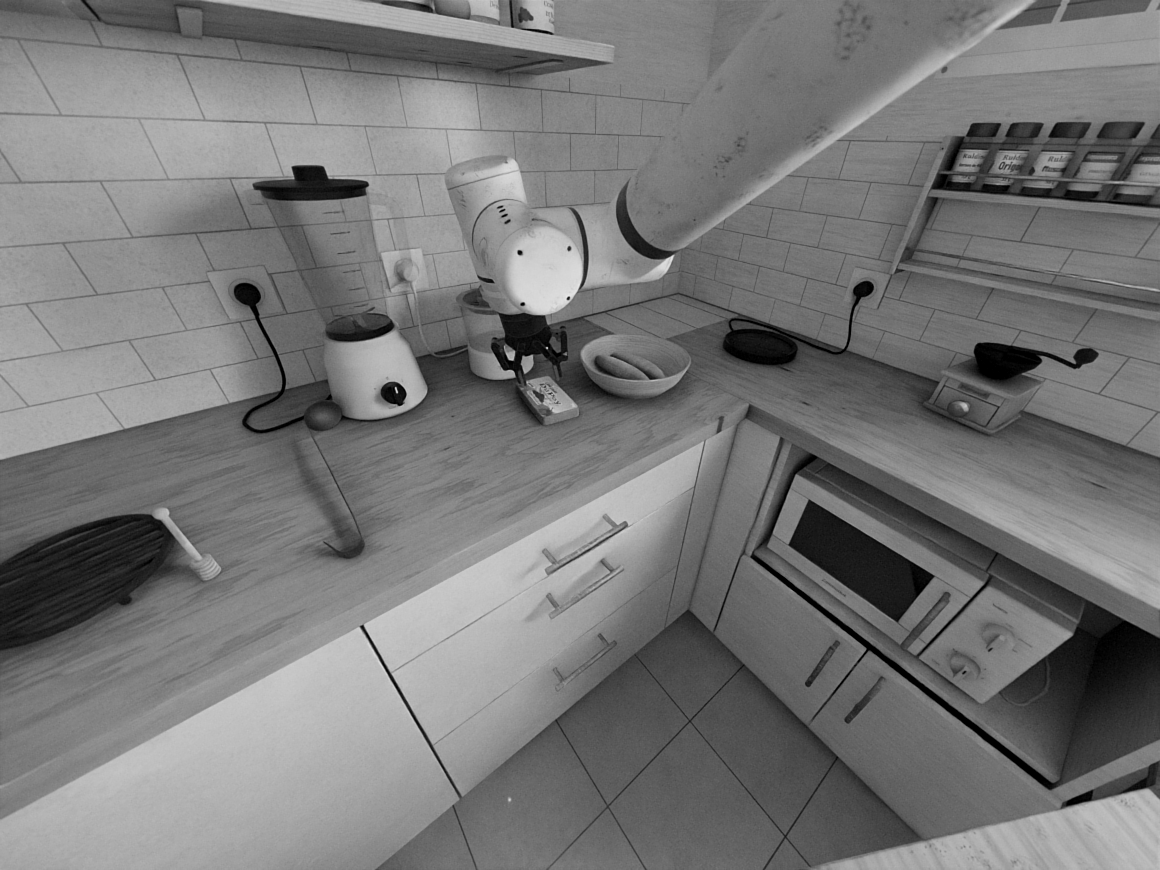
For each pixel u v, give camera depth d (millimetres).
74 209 590
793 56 252
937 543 743
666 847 957
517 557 648
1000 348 803
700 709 1191
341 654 518
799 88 261
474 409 811
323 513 581
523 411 809
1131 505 631
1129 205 632
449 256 933
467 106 821
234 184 675
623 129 1048
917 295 926
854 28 224
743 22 1021
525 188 966
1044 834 410
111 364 685
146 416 743
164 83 587
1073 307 751
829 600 931
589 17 889
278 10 461
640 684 1242
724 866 934
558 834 970
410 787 777
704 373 959
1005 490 652
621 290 1296
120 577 492
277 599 473
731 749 1114
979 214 805
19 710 378
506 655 767
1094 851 400
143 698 388
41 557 496
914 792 876
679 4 995
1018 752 710
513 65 762
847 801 1031
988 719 744
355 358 707
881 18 215
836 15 226
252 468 655
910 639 767
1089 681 795
